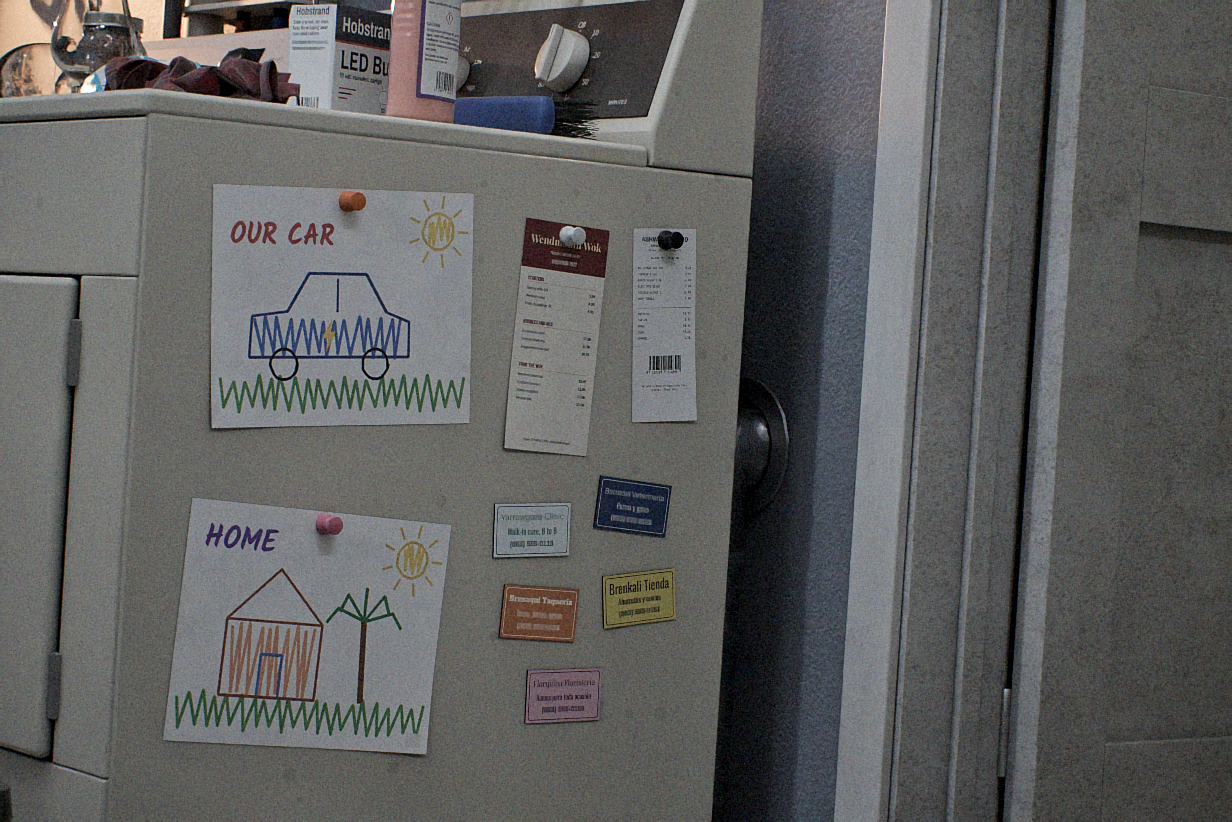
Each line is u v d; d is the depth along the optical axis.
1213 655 3.308
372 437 2.842
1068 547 3.127
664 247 3.028
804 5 3.220
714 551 3.094
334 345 2.811
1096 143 3.121
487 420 2.918
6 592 2.829
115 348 2.709
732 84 3.076
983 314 3.086
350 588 2.835
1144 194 3.173
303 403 2.794
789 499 3.208
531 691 2.964
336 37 2.998
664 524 3.051
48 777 2.779
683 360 3.055
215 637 2.752
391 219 2.840
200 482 2.735
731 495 3.104
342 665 2.834
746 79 3.086
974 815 3.128
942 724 3.094
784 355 3.224
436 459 2.886
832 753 3.140
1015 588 3.719
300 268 2.785
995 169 3.081
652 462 3.040
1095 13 3.109
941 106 3.049
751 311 3.270
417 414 2.869
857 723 3.087
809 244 3.199
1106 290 3.143
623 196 3.001
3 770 2.851
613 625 3.020
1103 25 3.118
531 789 2.973
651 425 3.037
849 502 3.134
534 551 2.957
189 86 2.811
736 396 3.100
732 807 3.263
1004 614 3.138
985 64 3.081
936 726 3.089
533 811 2.976
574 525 2.987
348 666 2.838
